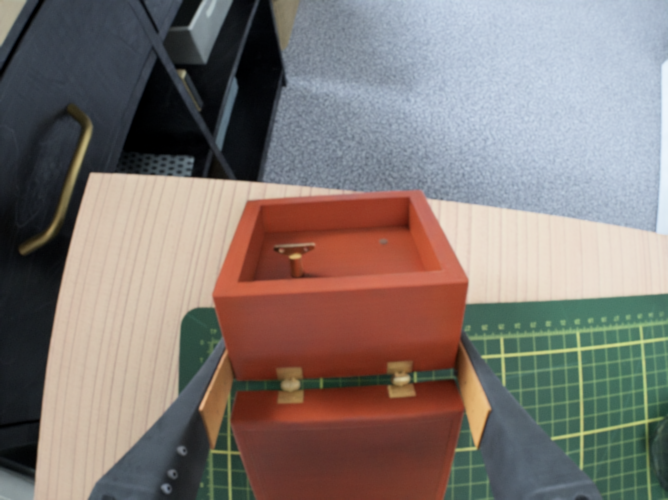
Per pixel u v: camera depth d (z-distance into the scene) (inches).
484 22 47.82
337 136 43.66
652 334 8.36
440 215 9.37
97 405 8.46
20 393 10.75
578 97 44.63
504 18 48.07
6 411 10.07
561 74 45.55
